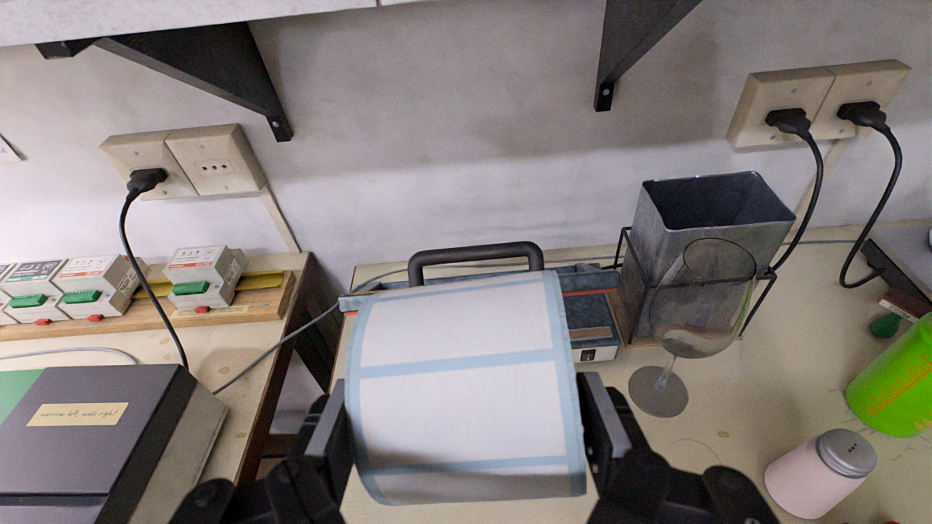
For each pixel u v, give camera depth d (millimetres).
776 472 434
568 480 134
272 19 467
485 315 142
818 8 474
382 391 136
